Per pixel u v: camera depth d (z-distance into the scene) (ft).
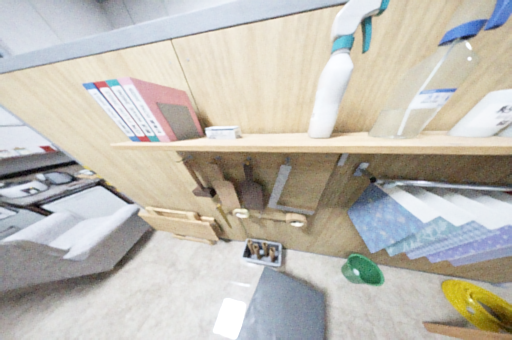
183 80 1.143
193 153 1.635
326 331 2.512
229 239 4.474
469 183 0.944
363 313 2.719
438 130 1.062
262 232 3.431
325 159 1.343
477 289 2.823
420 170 1.344
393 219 1.188
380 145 0.669
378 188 1.405
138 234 4.310
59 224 3.718
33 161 4.680
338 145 0.710
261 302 2.198
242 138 1.095
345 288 3.122
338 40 0.629
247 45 0.908
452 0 0.653
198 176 1.971
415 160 1.278
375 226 1.401
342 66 0.634
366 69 0.885
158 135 1.007
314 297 2.231
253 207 2.081
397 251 1.315
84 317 2.829
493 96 0.661
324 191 1.842
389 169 1.401
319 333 1.860
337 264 3.631
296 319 1.997
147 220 3.758
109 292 3.233
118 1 5.787
